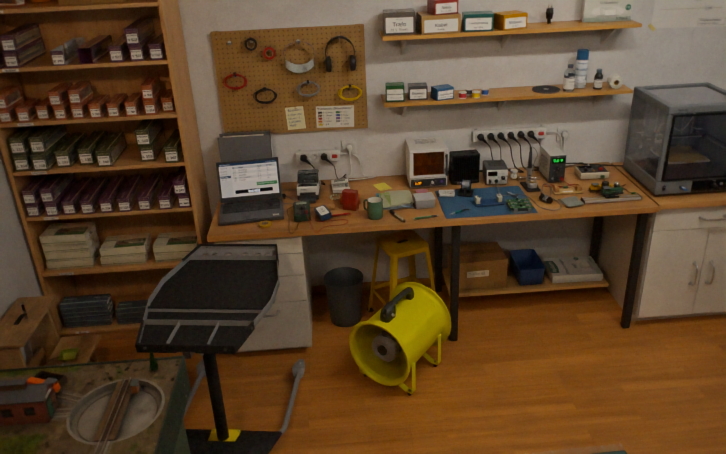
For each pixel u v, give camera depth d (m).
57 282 3.695
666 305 3.606
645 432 2.946
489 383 3.283
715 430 2.940
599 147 3.816
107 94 3.295
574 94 3.456
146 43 3.140
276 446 2.957
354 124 3.631
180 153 3.334
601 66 3.608
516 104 3.668
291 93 3.532
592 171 3.627
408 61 3.521
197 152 3.532
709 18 3.532
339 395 3.246
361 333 3.280
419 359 3.476
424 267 4.084
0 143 3.181
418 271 4.094
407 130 3.689
